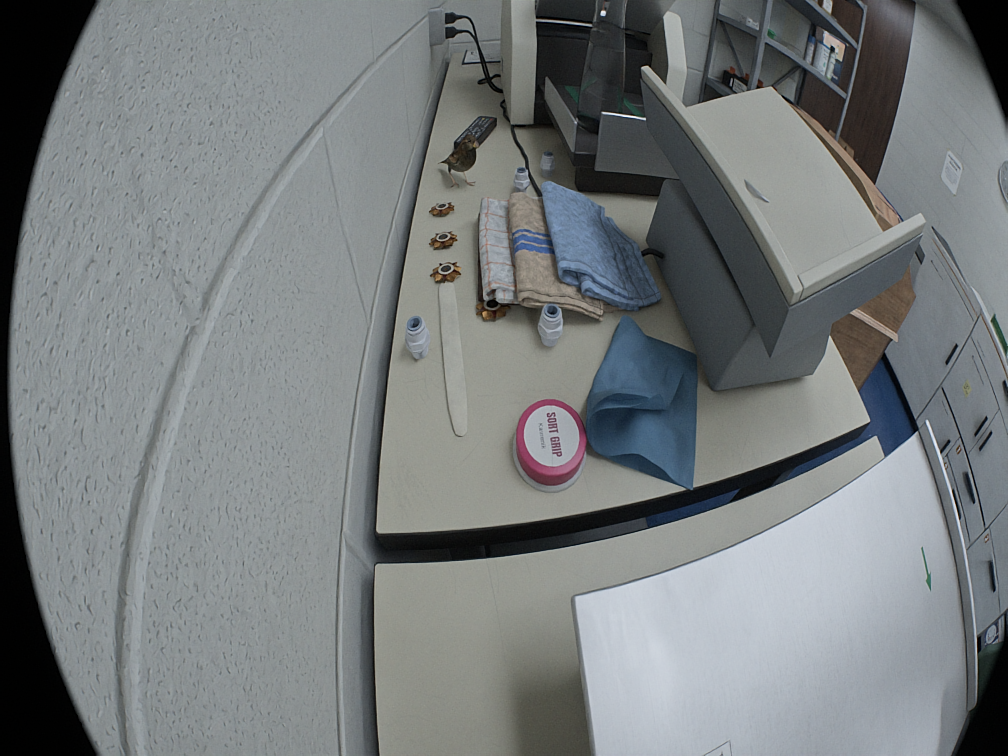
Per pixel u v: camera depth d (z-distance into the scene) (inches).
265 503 6.34
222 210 4.86
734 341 13.72
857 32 60.44
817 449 14.60
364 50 12.52
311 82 8.09
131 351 2.58
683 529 12.41
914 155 53.50
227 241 5.16
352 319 13.25
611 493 13.20
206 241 4.45
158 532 2.85
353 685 8.97
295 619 6.66
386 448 13.74
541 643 10.32
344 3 9.28
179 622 2.83
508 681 9.61
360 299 14.28
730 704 5.37
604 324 17.83
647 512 13.85
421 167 30.50
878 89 61.69
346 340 12.53
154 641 2.11
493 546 36.40
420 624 10.38
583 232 18.85
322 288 10.34
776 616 6.29
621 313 18.33
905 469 8.07
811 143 13.18
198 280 4.30
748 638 6.12
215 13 2.99
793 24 50.25
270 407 7.00
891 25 39.88
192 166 3.68
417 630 10.26
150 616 2.19
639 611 6.69
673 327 18.03
